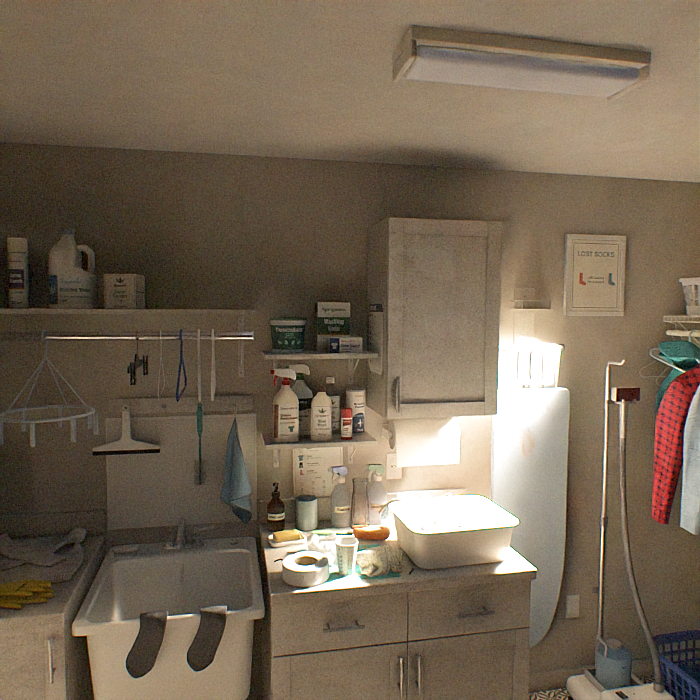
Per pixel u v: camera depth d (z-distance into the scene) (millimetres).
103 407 2307
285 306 2431
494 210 2595
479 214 2581
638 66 1416
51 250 2054
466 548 2039
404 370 2219
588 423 2752
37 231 2222
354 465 2531
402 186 2503
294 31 1313
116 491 2330
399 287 2188
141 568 2244
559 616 2781
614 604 2840
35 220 2218
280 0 1181
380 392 2294
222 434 2402
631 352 2778
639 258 2757
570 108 1799
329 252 2455
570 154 2324
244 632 1867
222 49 1404
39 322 2242
